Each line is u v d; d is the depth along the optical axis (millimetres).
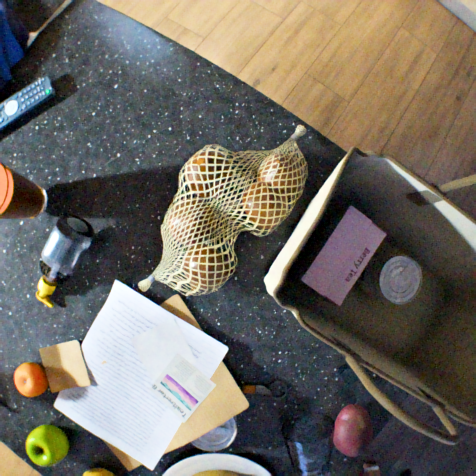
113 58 584
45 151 580
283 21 1512
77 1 587
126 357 555
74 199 578
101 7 587
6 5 556
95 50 584
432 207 382
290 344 573
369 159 355
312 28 1511
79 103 582
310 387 571
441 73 1509
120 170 579
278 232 577
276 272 383
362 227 443
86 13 586
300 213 578
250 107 582
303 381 572
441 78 1508
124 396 560
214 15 1512
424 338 569
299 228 483
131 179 579
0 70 560
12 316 573
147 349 555
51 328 572
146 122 581
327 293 441
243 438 569
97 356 557
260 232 561
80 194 578
